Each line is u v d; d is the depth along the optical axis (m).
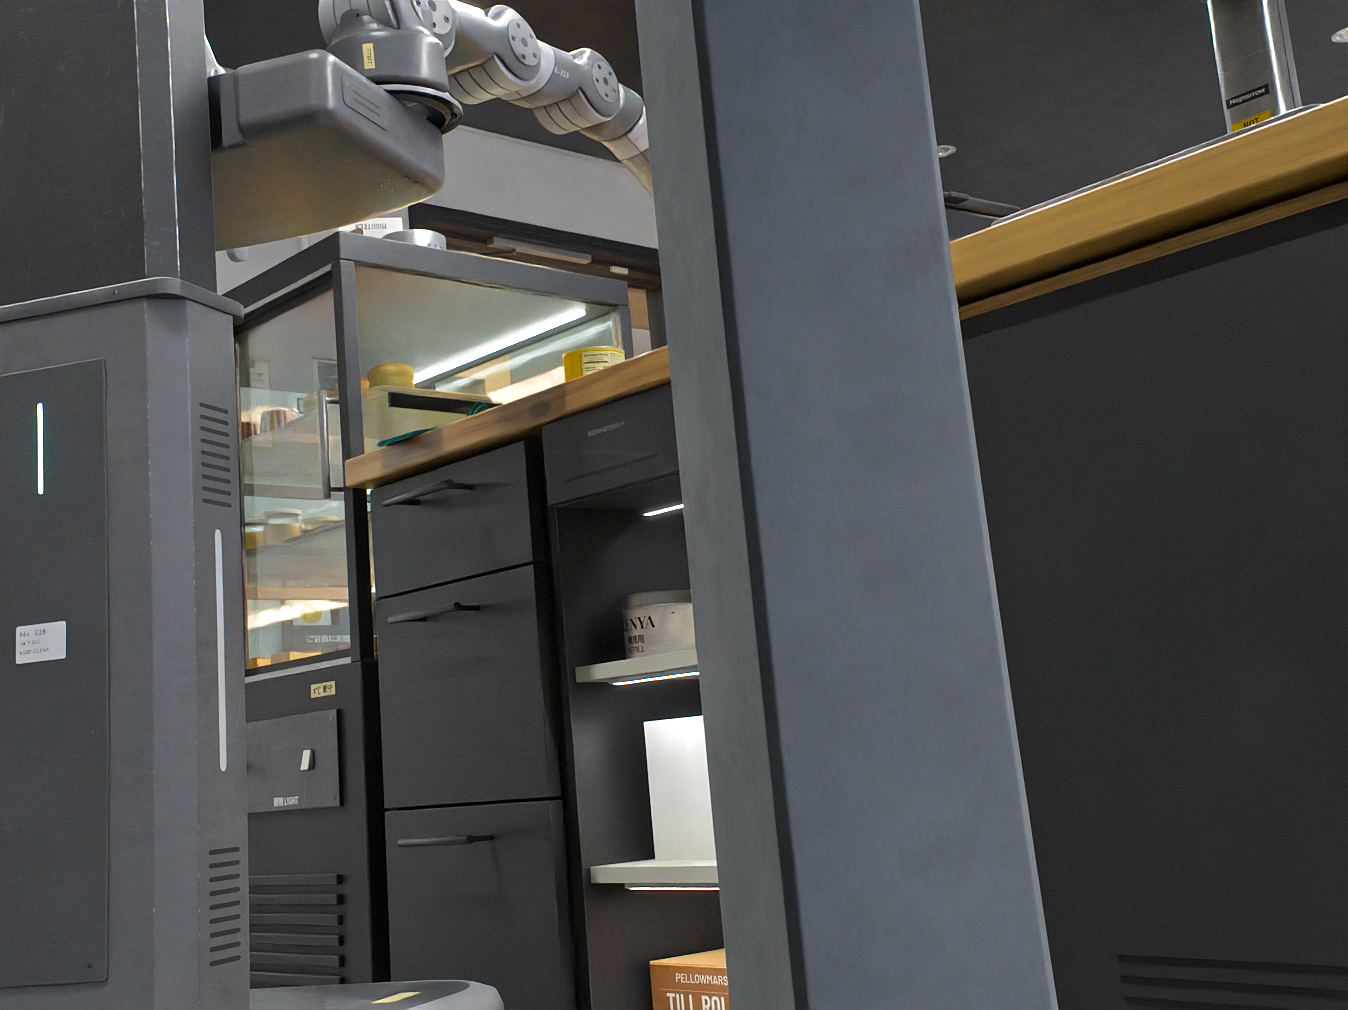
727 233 0.241
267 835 2.187
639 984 1.759
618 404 1.707
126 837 1.263
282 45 4.011
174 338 1.351
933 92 4.575
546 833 1.762
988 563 0.239
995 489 1.358
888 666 0.231
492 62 1.721
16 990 1.273
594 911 1.742
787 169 0.246
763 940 0.231
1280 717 1.161
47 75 1.445
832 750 0.226
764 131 0.247
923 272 0.247
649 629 1.767
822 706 0.228
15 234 1.427
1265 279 1.196
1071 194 1.379
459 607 1.858
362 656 2.058
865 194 0.248
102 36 1.431
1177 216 1.232
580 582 1.829
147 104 1.407
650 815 1.819
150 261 1.376
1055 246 1.301
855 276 0.244
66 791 1.287
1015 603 1.335
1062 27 4.236
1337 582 1.138
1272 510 1.177
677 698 1.882
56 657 1.313
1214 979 1.185
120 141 1.405
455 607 1.854
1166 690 1.228
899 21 0.256
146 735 1.274
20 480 1.357
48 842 1.284
